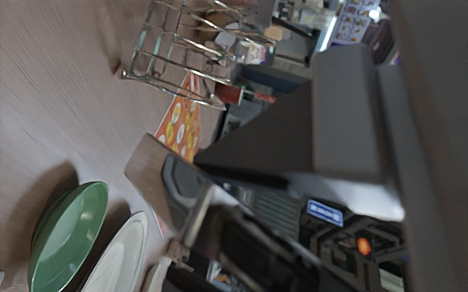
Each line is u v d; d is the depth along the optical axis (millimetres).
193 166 55
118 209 274
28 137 147
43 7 144
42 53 148
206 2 467
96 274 243
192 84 470
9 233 144
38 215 164
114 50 220
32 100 146
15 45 131
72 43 171
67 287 206
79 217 201
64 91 170
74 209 194
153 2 244
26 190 151
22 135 143
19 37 132
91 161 212
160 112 346
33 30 140
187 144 511
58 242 182
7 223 141
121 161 263
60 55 162
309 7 5335
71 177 191
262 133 53
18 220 149
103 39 203
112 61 220
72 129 184
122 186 274
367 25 4884
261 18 496
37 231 162
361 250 5692
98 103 210
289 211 4618
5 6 122
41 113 154
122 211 284
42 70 150
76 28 172
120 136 253
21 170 146
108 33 208
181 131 454
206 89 593
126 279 300
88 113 199
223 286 1659
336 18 5104
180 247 512
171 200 51
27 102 143
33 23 139
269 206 4675
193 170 54
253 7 497
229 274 2665
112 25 211
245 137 56
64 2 158
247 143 55
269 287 50
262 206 4684
